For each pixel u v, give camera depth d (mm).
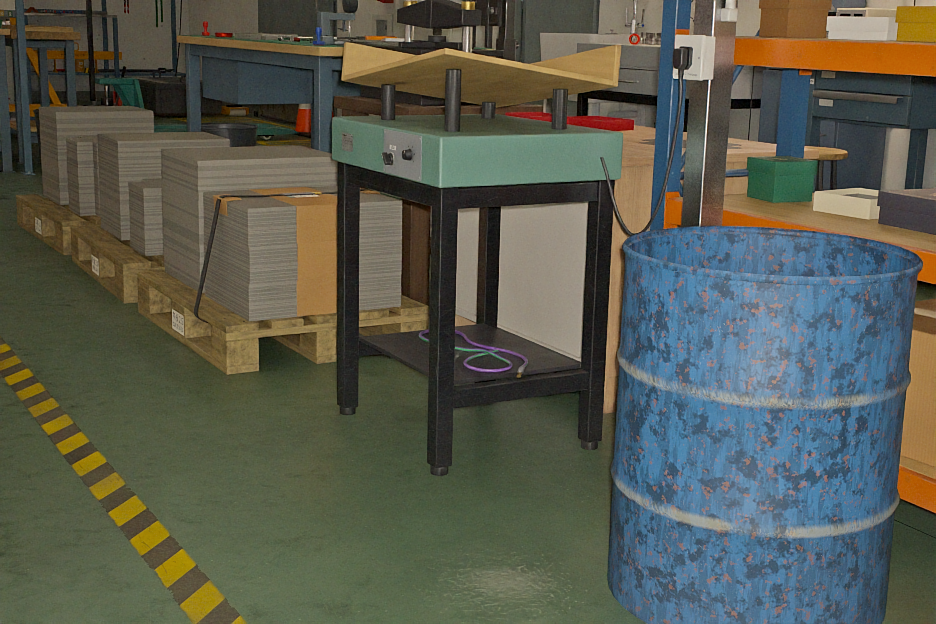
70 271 4653
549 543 2338
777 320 1841
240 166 3717
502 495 2568
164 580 2147
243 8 12139
